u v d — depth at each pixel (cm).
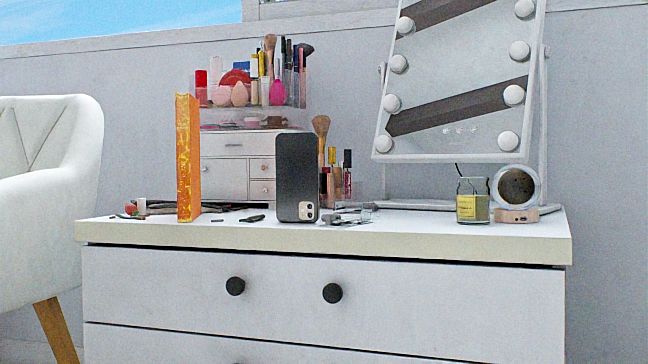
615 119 130.0
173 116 168.1
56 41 180.5
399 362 90.6
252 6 159.7
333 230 92.7
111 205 176.6
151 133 170.8
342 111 151.1
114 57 174.1
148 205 122.2
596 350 133.2
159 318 105.1
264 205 139.9
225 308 100.5
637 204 129.2
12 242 102.0
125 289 107.3
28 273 107.7
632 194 129.5
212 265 101.0
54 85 182.0
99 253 109.0
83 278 110.4
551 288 82.8
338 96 151.3
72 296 182.9
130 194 174.1
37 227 108.9
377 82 147.7
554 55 133.7
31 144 142.1
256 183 131.2
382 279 91.0
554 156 134.5
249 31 158.5
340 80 150.9
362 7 149.6
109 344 109.0
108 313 108.8
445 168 142.9
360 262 92.1
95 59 176.4
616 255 131.0
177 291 103.6
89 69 177.3
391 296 90.6
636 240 129.6
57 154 139.6
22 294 106.8
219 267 100.6
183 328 103.5
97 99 176.7
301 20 153.4
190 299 102.8
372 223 100.2
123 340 107.9
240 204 143.6
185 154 103.6
